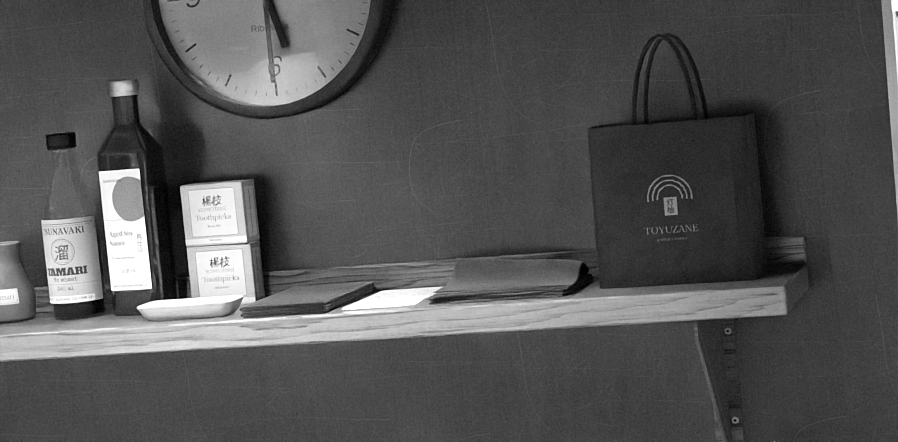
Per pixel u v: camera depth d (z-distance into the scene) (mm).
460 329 2448
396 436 2703
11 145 2775
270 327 2499
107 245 2648
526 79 2615
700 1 2558
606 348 2631
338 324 2480
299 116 2685
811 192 2554
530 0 2604
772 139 2558
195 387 2756
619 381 2632
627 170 2462
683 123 2441
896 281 2543
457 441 2686
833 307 2564
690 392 2614
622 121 2595
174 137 2724
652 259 2464
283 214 2704
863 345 2560
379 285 2671
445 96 2640
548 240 2632
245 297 2652
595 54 2593
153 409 2772
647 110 2514
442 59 2636
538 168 2624
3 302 2687
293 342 2494
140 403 2775
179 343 2526
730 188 2434
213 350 2745
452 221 2656
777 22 2541
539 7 2602
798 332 2576
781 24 2540
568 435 2654
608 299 2406
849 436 2576
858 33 2521
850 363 2566
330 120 2676
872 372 2561
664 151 2449
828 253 2558
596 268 2608
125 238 2637
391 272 2666
